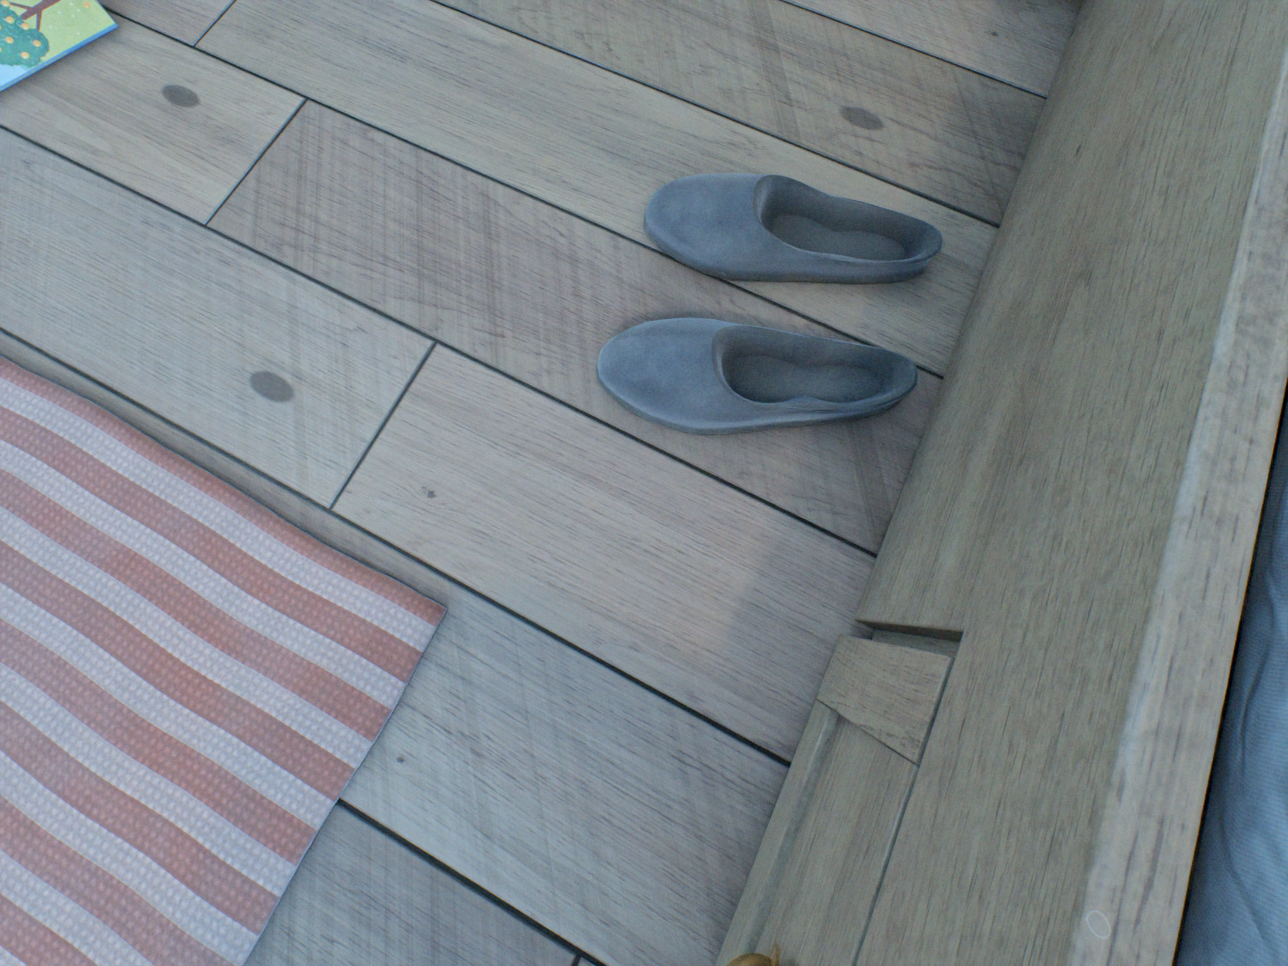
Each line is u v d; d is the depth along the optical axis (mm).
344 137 745
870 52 780
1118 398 287
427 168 731
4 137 748
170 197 721
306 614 573
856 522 606
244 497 606
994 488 390
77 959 499
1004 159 731
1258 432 227
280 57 782
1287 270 247
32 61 762
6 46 751
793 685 563
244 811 526
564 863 523
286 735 544
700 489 616
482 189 722
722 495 615
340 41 789
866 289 681
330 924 510
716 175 662
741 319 671
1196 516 218
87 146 743
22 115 757
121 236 706
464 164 733
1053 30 789
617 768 544
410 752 548
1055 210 514
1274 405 230
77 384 653
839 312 673
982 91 761
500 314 674
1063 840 203
